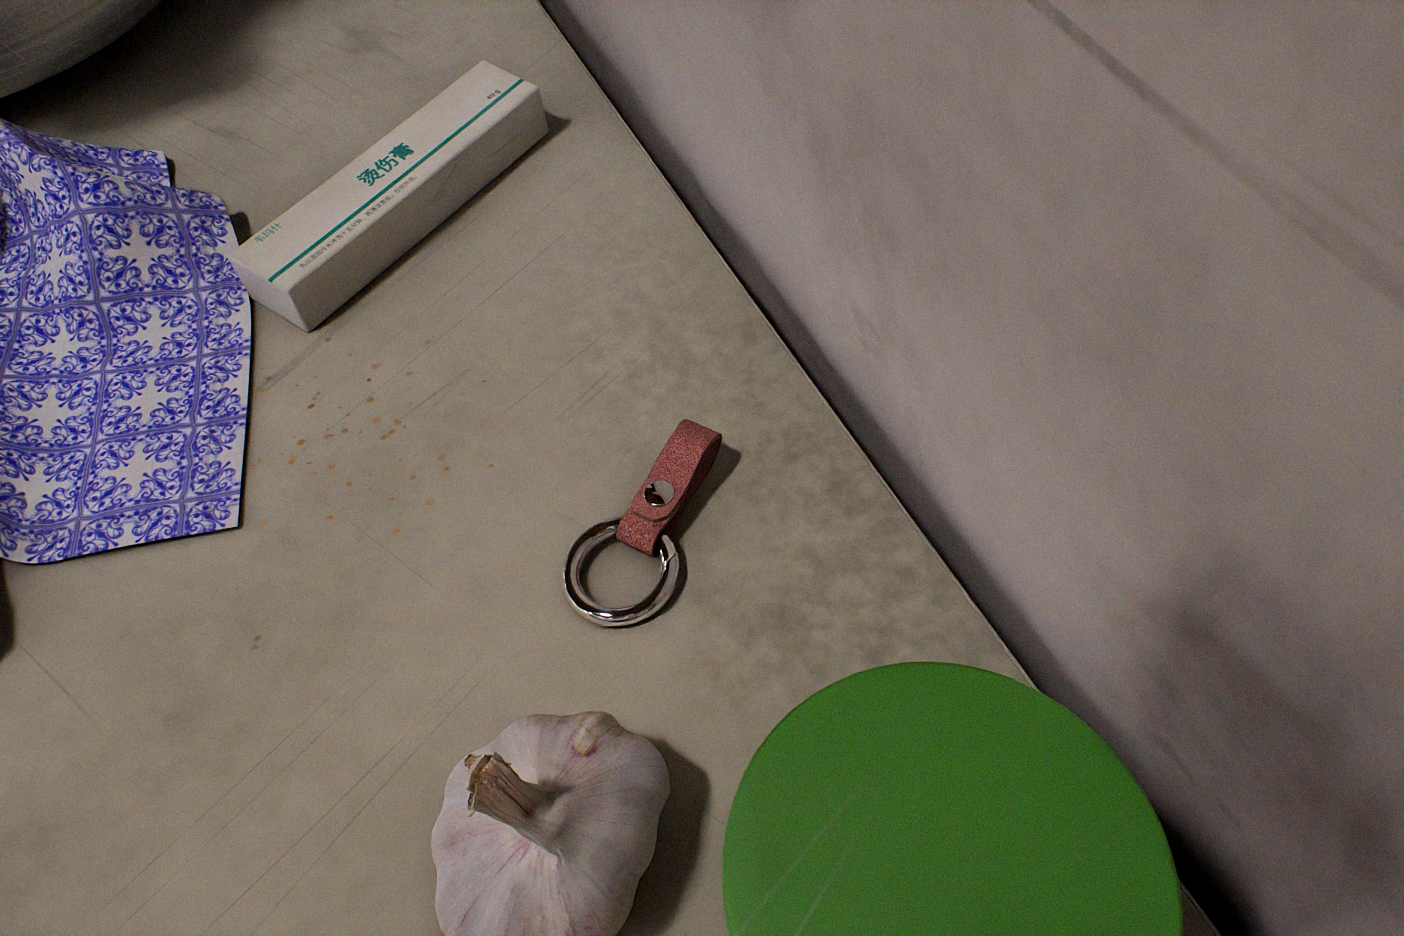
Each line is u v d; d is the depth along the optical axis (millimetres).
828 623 357
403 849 326
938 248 312
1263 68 191
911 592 361
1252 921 313
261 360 431
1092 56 226
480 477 396
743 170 424
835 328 404
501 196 473
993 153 269
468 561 377
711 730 340
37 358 431
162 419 414
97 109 515
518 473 396
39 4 484
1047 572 333
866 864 212
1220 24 195
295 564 380
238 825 334
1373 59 173
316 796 337
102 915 323
